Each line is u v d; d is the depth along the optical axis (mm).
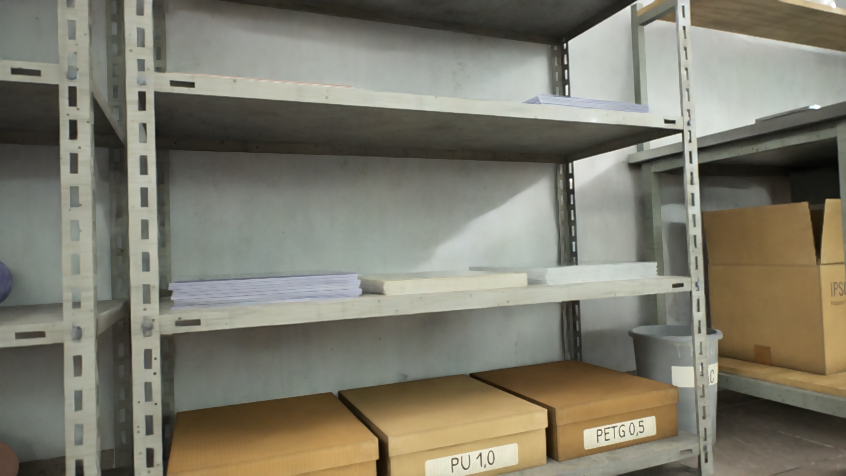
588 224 1809
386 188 1543
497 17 1608
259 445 1017
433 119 1235
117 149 1290
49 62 1245
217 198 1371
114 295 1265
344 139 1412
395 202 1552
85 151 823
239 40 1406
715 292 1760
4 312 1016
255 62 1419
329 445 1003
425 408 1218
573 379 1433
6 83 888
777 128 1383
